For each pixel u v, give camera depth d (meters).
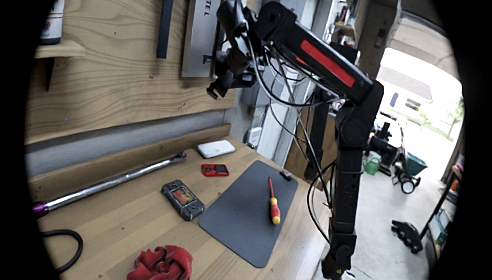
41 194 0.420
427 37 3.250
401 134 3.382
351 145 0.380
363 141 0.371
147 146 0.684
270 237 0.572
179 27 0.636
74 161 0.514
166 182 0.651
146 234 0.469
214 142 0.942
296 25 0.367
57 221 0.402
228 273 0.447
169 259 0.394
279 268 0.493
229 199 0.663
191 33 0.620
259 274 0.465
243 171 0.839
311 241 0.602
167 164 0.721
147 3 0.519
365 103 0.353
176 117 0.797
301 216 0.694
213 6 0.681
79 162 0.528
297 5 1.112
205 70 0.765
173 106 0.737
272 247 0.543
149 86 0.624
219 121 1.059
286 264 0.509
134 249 0.426
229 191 0.698
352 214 0.432
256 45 0.415
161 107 0.693
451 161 4.378
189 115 0.855
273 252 0.532
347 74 0.365
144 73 0.593
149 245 0.447
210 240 0.511
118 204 0.515
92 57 0.453
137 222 0.489
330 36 2.308
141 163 0.683
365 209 2.542
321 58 0.371
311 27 2.110
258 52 0.418
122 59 0.520
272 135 2.268
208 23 0.692
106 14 0.443
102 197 0.515
